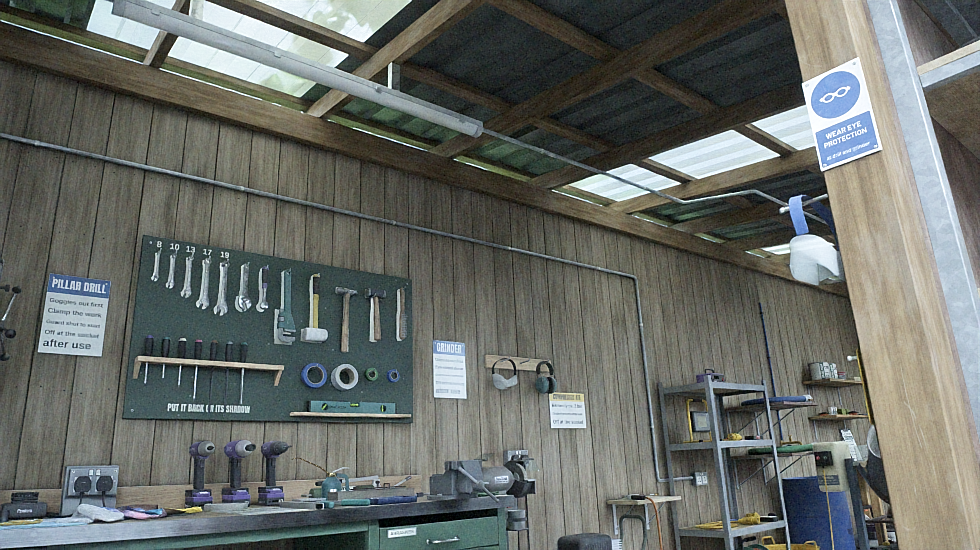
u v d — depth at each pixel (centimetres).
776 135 366.7
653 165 407.6
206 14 267.0
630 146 372.1
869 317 97.8
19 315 228.9
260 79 324.7
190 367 259.9
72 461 227.9
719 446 406.6
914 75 109.6
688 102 321.0
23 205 238.4
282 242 301.7
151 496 238.9
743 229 564.6
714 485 464.4
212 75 309.5
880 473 411.9
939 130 127.2
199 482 240.1
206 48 291.8
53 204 245.0
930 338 91.4
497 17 268.0
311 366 287.5
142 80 274.4
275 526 199.6
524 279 395.8
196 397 258.4
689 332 493.2
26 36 249.1
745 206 481.0
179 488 245.6
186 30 215.6
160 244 264.6
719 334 519.4
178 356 254.9
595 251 446.3
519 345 379.3
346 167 335.0
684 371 476.2
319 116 325.6
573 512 372.5
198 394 259.2
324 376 289.8
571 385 398.5
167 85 280.9
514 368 365.4
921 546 87.6
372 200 340.0
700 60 290.6
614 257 458.0
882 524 507.0
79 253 246.6
